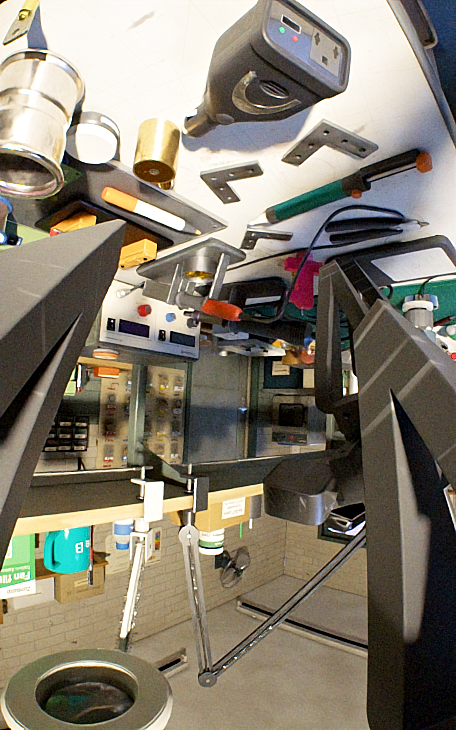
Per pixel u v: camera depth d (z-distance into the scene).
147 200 0.417
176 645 2.781
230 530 3.700
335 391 0.216
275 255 0.573
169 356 0.777
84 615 2.479
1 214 0.404
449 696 0.053
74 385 0.558
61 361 0.055
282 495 0.270
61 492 0.711
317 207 0.398
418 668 0.053
